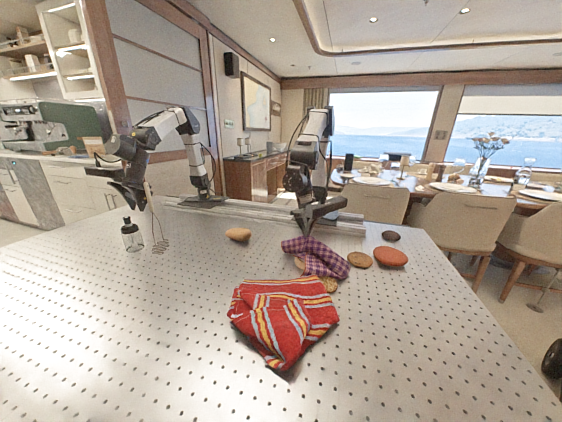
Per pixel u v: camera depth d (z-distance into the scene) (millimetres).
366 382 345
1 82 2109
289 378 346
